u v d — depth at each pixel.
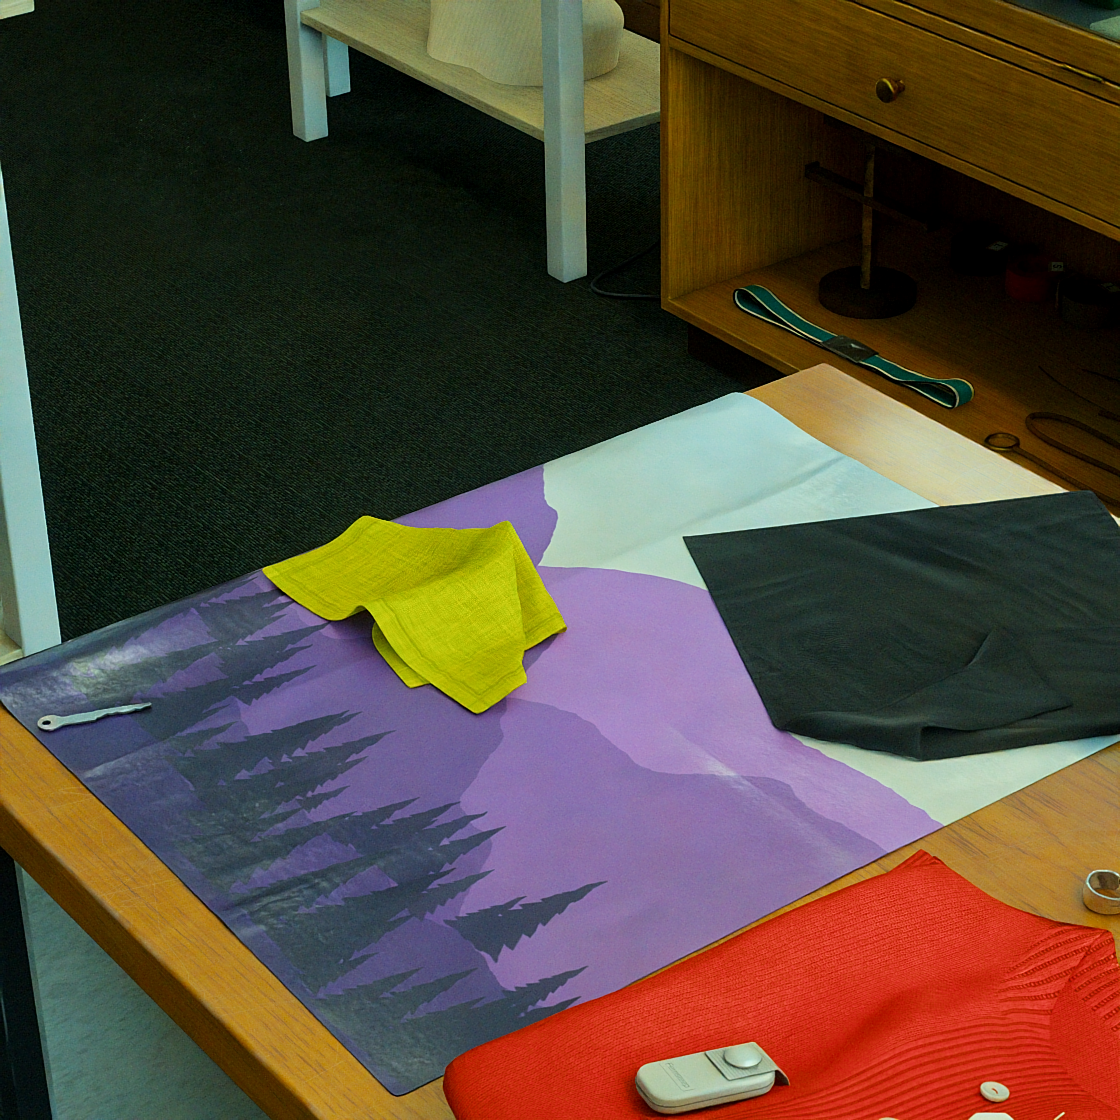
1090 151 3.089
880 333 3.727
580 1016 1.202
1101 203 3.101
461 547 1.609
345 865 1.384
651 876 1.373
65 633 3.291
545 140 4.007
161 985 1.335
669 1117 1.162
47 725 1.492
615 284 4.080
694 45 3.604
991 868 1.375
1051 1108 1.171
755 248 3.886
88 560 3.434
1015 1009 1.241
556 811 1.421
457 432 3.700
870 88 3.351
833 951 1.250
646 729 1.480
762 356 3.695
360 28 4.385
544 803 1.427
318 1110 1.234
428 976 1.311
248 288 4.093
